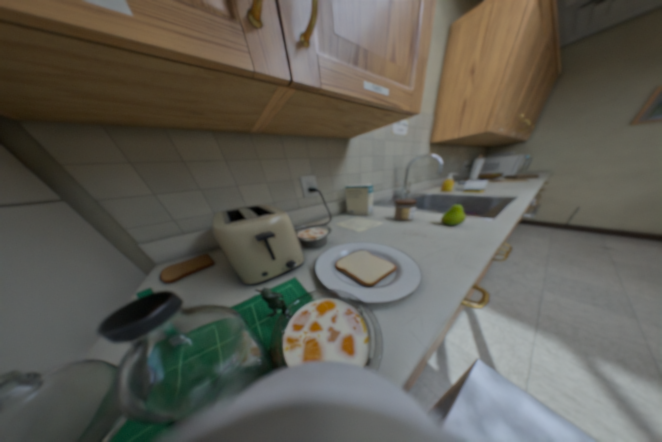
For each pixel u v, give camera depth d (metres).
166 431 0.140
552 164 1.721
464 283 0.279
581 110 1.477
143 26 0.161
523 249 1.528
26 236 0.245
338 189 0.794
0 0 0.122
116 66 0.189
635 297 0.939
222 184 0.501
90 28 0.146
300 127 0.490
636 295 0.951
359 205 0.744
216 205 0.512
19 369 0.181
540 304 0.954
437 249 0.398
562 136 1.606
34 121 0.295
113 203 0.385
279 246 0.317
